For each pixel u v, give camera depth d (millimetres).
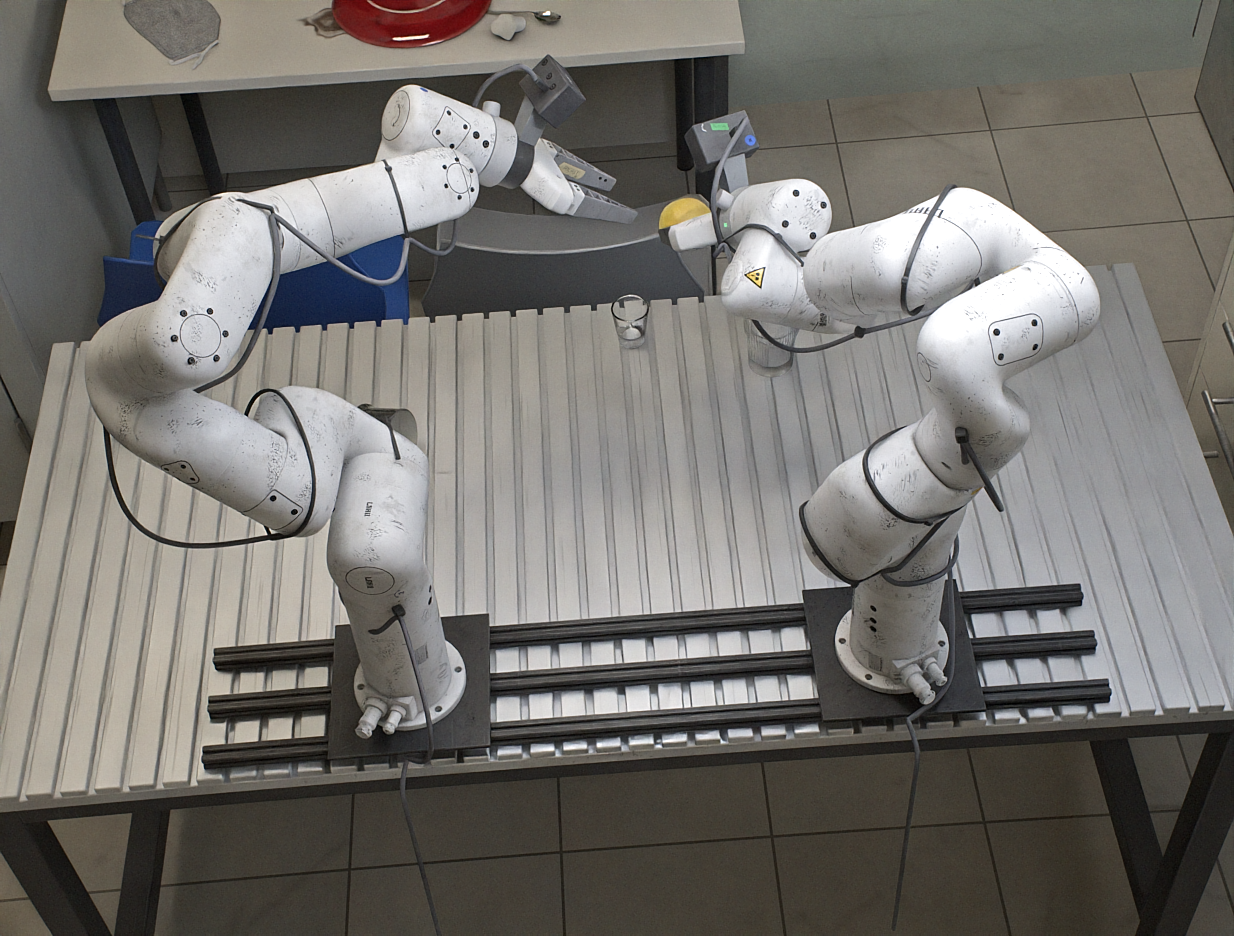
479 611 2124
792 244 1849
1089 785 2846
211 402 1709
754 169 3843
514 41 2939
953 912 2718
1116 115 3895
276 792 2043
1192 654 2040
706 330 2426
